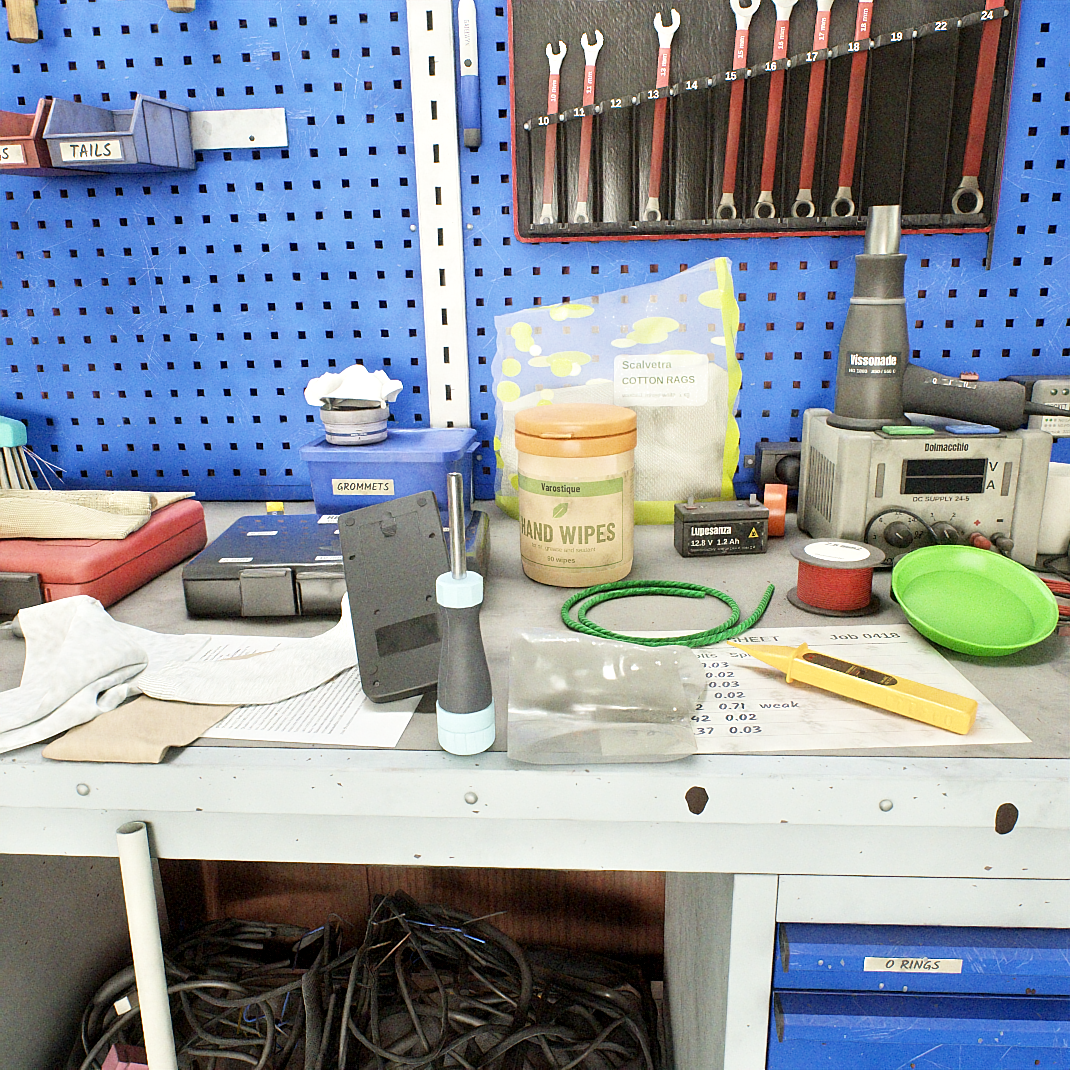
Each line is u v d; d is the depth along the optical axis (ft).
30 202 3.907
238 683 2.355
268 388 4.079
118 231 3.919
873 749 2.019
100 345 4.072
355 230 3.852
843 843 2.045
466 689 1.982
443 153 3.701
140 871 2.115
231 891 5.101
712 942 2.503
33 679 2.414
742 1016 2.217
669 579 3.110
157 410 4.144
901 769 1.938
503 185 3.759
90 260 3.963
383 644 2.296
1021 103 3.539
